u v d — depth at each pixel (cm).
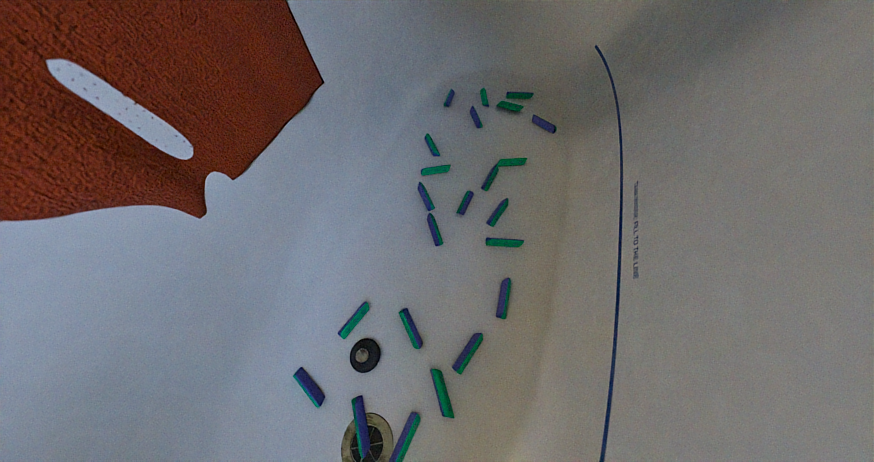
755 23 27.4
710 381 19.8
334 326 43.7
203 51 26.3
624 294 32.5
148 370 27.5
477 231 51.3
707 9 34.8
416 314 44.1
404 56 61.3
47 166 18.7
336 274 48.1
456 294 45.4
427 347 41.5
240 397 37.5
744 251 21.0
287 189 41.3
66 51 18.8
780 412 15.6
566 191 54.6
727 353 19.5
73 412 22.5
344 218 53.5
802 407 14.9
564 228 50.3
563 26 68.1
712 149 27.4
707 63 32.2
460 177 58.0
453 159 60.7
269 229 39.8
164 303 28.2
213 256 32.4
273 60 33.0
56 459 21.6
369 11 47.2
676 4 41.0
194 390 32.4
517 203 54.0
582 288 41.4
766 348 17.4
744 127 24.8
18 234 18.6
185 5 24.2
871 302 14.0
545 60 73.8
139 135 23.6
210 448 33.8
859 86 17.7
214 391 34.9
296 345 42.4
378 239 51.3
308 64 38.6
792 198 19.1
